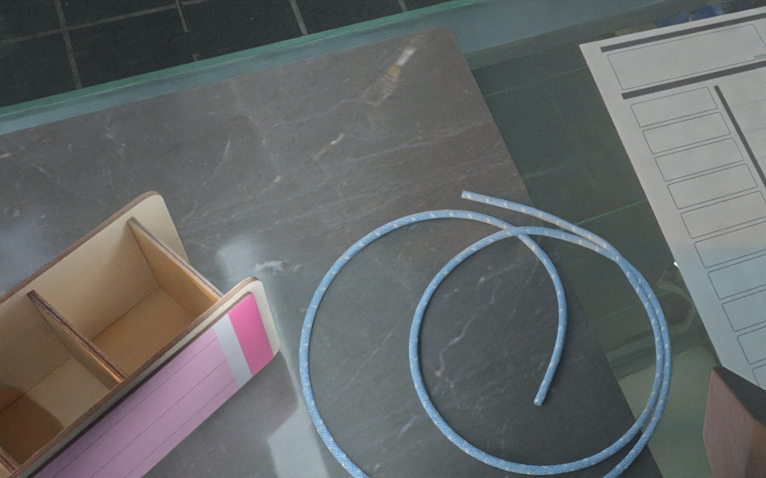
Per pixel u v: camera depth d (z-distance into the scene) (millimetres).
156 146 494
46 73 1552
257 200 489
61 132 488
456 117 539
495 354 470
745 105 584
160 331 434
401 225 495
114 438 370
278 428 432
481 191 517
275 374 445
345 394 446
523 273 496
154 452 403
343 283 474
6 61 1550
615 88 571
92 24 1619
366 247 487
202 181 489
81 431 352
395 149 520
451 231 501
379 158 515
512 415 456
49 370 414
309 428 435
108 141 490
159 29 1637
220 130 506
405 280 481
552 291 494
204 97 514
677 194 540
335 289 472
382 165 513
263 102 520
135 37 1620
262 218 484
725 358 493
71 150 484
